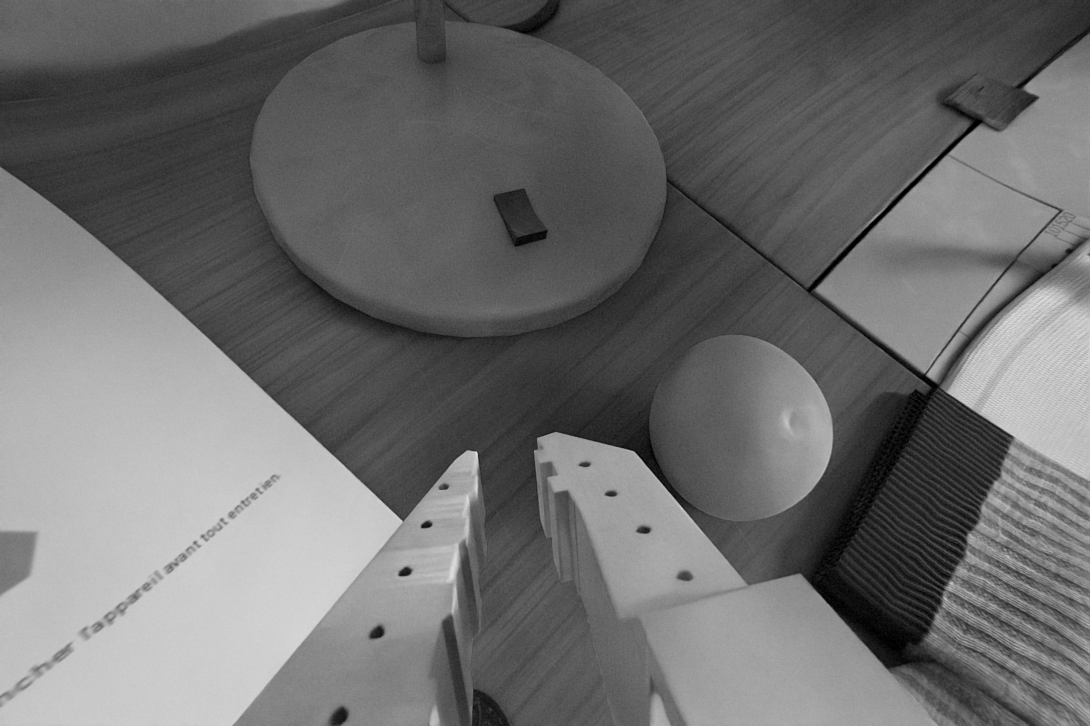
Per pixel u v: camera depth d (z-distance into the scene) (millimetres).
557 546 95
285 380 179
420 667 62
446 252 189
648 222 214
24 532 148
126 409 165
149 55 255
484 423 182
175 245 197
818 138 282
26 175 202
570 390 192
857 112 298
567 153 217
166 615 142
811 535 180
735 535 176
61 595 143
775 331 218
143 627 141
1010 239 263
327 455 167
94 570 145
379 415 178
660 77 288
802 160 272
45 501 152
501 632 153
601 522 82
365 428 175
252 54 251
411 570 77
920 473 185
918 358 221
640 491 88
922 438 192
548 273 193
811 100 297
